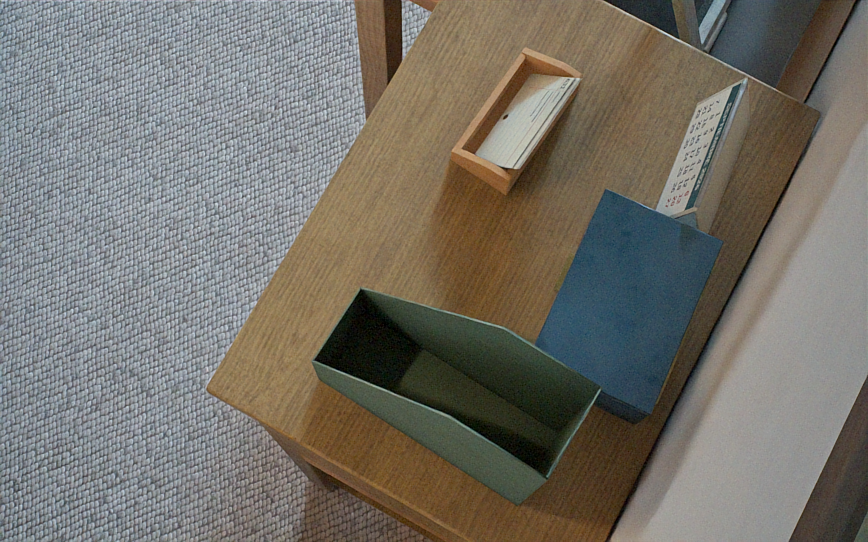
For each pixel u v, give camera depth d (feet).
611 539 4.391
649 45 4.868
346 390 4.337
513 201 4.709
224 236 8.608
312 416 4.505
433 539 7.554
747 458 2.841
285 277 4.628
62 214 8.633
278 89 8.873
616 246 4.382
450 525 4.418
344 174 4.727
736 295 4.570
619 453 4.486
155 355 8.403
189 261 8.563
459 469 4.466
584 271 4.359
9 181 8.686
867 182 3.195
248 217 8.643
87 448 8.249
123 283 8.520
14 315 8.458
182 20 8.992
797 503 2.213
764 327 3.575
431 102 4.801
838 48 5.658
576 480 4.461
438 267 4.644
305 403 4.517
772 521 2.319
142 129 8.789
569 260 4.393
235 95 8.858
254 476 8.217
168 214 8.642
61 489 8.183
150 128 8.792
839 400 2.306
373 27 6.664
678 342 4.302
